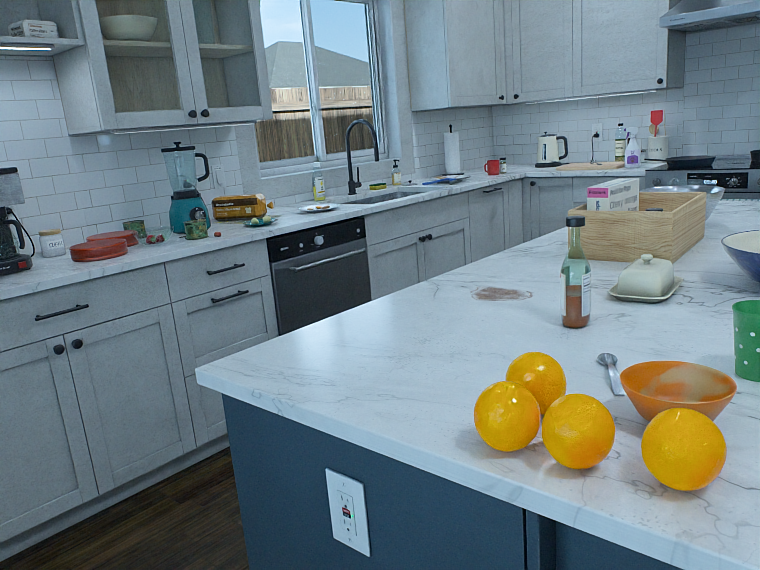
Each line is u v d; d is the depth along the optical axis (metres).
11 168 2.112
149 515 2.279
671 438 0.614
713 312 1.162
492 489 0.707
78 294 2.105
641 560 0.681
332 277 2.963
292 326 2.811
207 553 2.042
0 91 2.396
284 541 1.105
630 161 3.830
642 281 1.249
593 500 0.639
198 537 2.129
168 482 2.490
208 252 2.460
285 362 1.099
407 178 4.240
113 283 2.190
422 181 4.159
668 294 1.239
